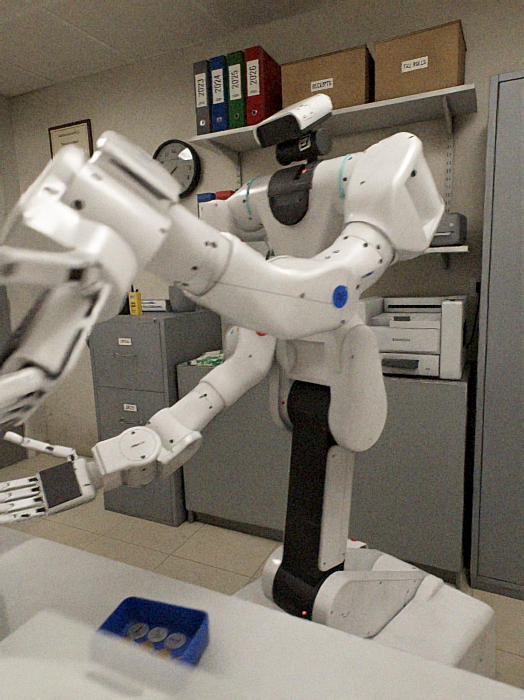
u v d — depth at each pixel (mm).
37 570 739
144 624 608
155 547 2119
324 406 957
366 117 1895
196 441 927
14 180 3053
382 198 656
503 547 1705
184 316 2258
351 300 613
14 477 2928
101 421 2386
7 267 212
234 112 2047
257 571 1924
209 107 2101
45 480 829
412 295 2116
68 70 2647
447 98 1717
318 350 977
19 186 3086
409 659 548
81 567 742
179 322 2224
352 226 682
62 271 229
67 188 339
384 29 1997
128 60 2545
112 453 841
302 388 1012
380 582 1082
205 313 2422
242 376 987
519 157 1496
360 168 724
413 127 2007
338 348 904
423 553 1797
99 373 2339
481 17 1842
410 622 1114
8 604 665
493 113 1508
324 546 985
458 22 1628
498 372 1620
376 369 964
